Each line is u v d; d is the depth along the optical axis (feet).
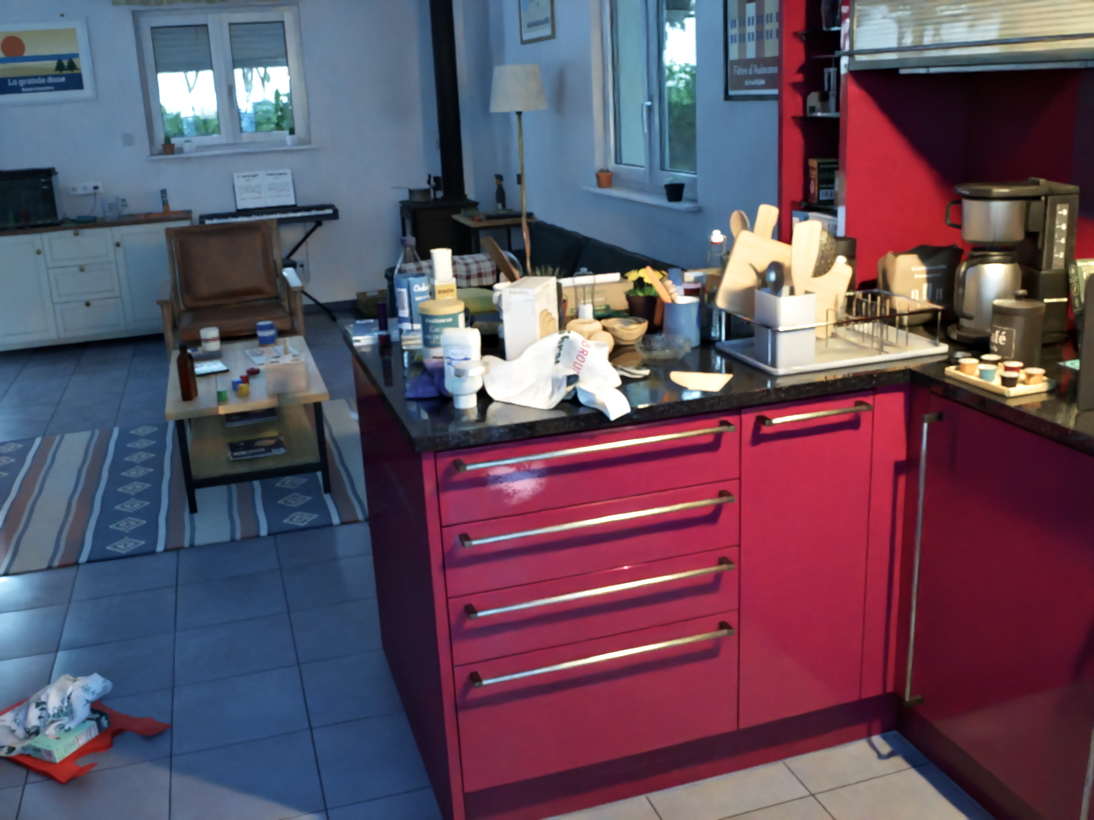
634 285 13.531
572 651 6.832
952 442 6.738
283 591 11.046
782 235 9.843
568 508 6.555
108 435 16.653
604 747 7.104
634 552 6.778
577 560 6.669
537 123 20.459
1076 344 7.353
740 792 7.537
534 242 17.342
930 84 8.727
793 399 6.889
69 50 22.523
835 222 9.045
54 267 22.302
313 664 9.575
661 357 7.554
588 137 17.869
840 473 7.099
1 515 13.497
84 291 22.571
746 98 12.427
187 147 23.610
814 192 9.485
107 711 8.855
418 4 24.473
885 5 7.911
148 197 23.813
